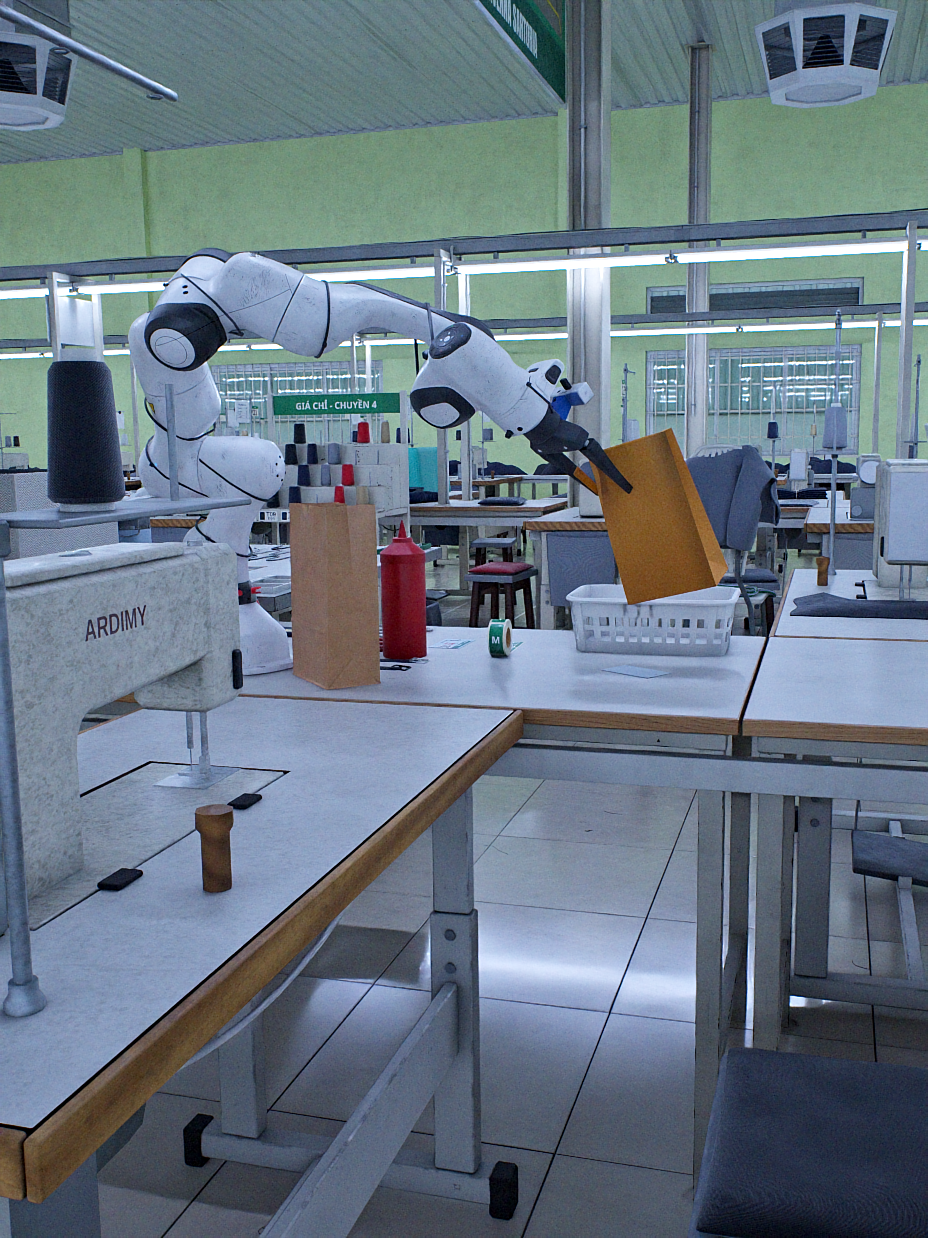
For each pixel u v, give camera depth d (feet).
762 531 23.114
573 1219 5.905
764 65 28.308
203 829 3.430
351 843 3.870
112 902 3.404
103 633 3.747
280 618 10.073
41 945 3.120
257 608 6.915
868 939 9.107
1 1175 2.277
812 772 5.438
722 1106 4.029
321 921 3.485
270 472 6.715
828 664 6.716
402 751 4.991
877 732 5.319
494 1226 5.859
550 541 18.033
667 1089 7.058
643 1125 6.694
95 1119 2.421
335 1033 7.780
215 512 6.744
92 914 3.320
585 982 8.449
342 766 4.776
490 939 9.193
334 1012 8.060
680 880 10.350
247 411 28.843
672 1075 7.211
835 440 9.574
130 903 3.395
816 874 7.905
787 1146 3.692
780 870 5.636
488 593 26.283
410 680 6.439
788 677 6.377
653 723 5.593
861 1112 3.891
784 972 7.203
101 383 2.873
